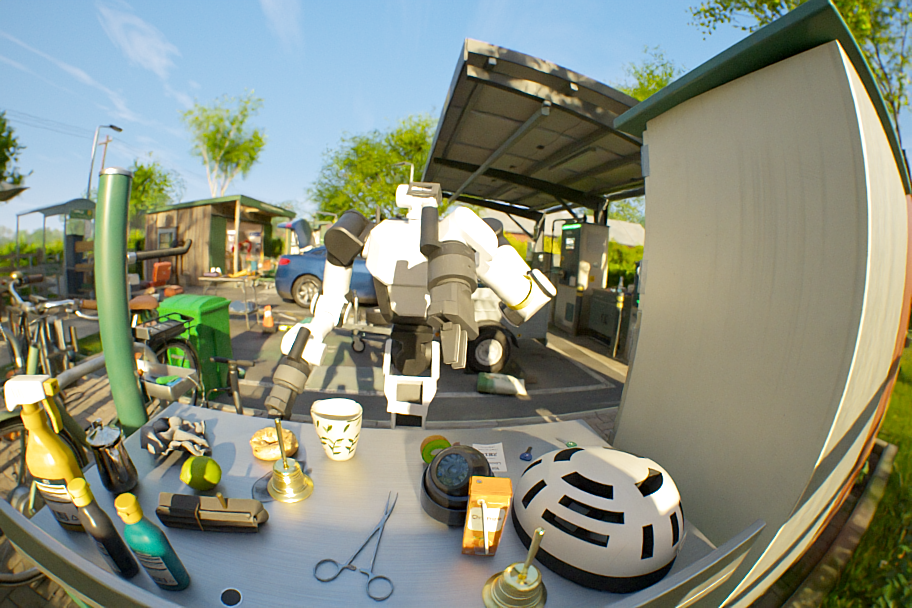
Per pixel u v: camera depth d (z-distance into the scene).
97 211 0.460
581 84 2.168
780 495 0.210
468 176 6.473
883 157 0.141
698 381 0.428
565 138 3.553
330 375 2.963
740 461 0.300
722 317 0.389
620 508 0.265
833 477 0.238
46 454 0.145
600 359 3.883
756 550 0.209
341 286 1.008
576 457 0.375
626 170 4.036
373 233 0.867
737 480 0.294
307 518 0.350
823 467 0.189
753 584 0.243
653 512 0.250
